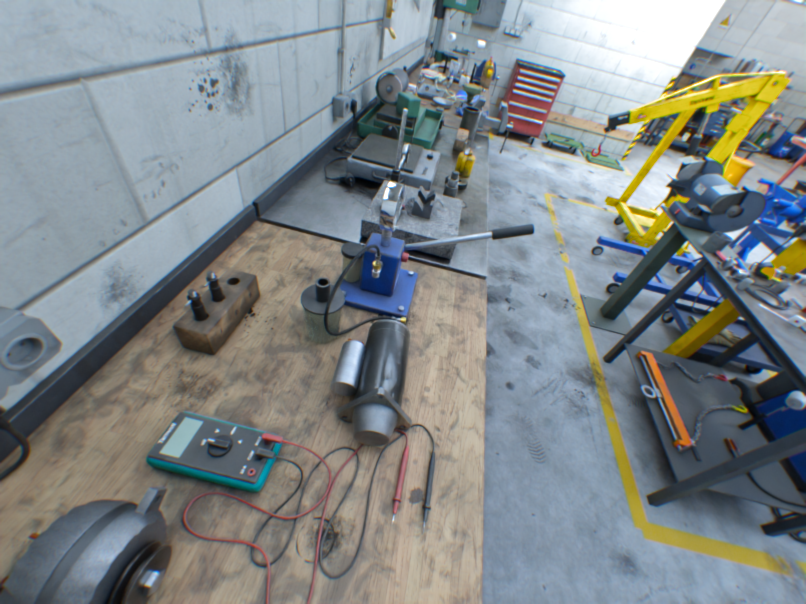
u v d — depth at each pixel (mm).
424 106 2268
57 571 331
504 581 1217
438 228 1043
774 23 7060
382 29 1818
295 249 942
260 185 1011
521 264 2733
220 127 776
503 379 1867
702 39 7411
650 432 1800
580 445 1666
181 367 633
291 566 460
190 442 512
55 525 359
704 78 6211
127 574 359
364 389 583
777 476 1510
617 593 1256
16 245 448
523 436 1642
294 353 701
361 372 619
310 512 508
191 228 767
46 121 446
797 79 7587
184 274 753
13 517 442
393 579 470
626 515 1466
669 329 2485
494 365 1926
